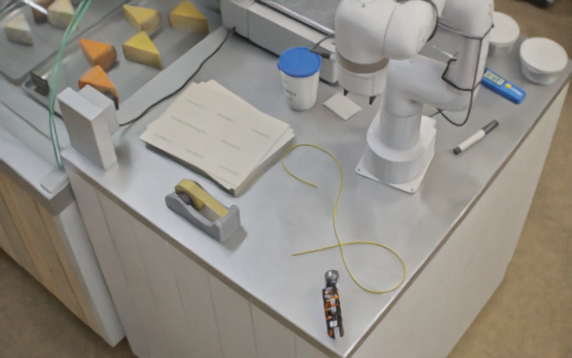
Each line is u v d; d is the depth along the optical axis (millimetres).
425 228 1498
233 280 1437
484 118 1677
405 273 1431
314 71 1616
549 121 1828
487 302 2410
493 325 2356
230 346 1682
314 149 1633
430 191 1554
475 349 2307
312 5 1738
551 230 2575
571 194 2670
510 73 1767
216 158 1595
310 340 1374
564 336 2316
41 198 1722
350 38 1052
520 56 1741
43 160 1761
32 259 2252
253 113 1672
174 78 1781
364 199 1547
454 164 1597
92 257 1937
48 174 1716
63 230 1805
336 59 1110
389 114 1457
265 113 1702
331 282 1370
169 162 1621
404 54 1033
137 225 1591
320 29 1695
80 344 2354
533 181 2036
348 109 1696
